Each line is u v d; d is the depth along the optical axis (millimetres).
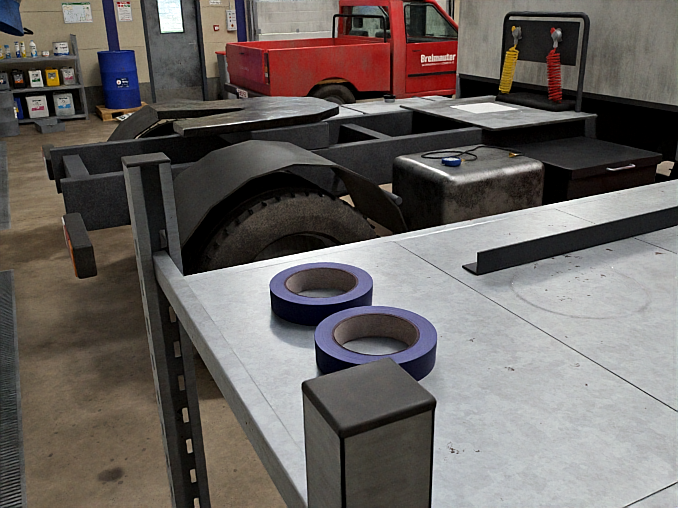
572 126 4363
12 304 4090
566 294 721
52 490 2518
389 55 8529
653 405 525
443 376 572
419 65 8778
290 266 814
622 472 453
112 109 10497
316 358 594
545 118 4200
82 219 2874
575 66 4481
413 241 887
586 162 3665
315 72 8148
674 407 522
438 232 919
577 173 3550
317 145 3570
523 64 4932
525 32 4664
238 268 811
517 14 4718
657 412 517
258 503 2429
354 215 3010
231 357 525
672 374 567
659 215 897
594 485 442
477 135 4034
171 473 834
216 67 11740
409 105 4817
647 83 3995
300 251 3146
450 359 598
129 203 730
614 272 775
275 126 3455
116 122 10187
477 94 5814
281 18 11919
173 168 3259
